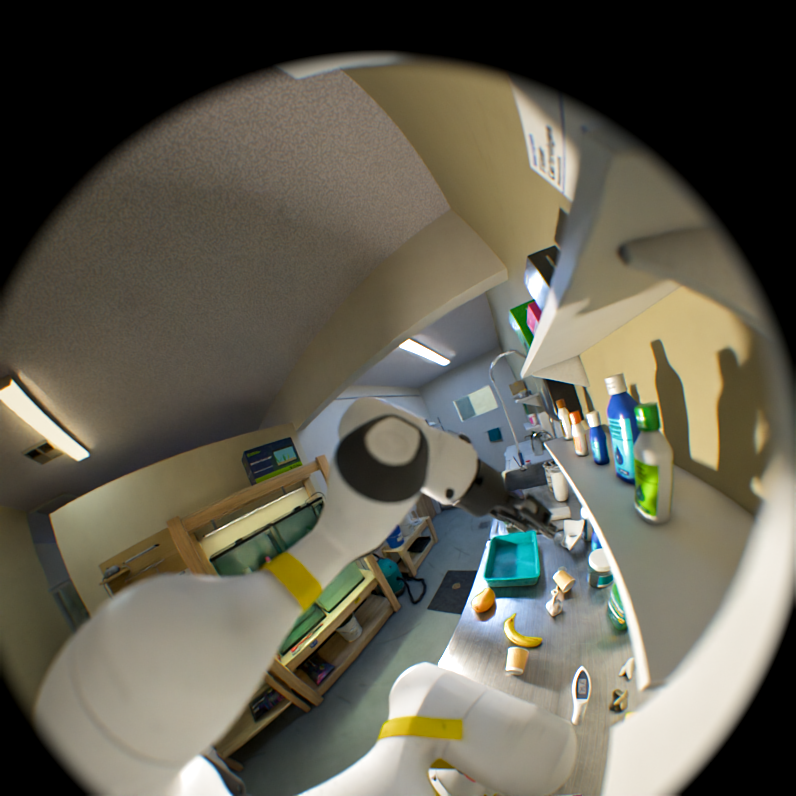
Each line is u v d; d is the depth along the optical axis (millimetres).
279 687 861
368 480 150
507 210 184
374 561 1788
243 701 54
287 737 661
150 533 825
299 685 941
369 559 1751
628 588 89
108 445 702
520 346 1267
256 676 70
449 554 2439
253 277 571
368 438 163
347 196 321
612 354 224
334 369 1358
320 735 690
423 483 173
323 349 1342
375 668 1228
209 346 820
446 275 677
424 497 3704
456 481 223
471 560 2108
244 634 82
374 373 2689
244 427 2275
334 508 191
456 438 245
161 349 571
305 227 424
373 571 1751
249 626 91
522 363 1583
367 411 223
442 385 4175
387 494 152
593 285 59
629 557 111
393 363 2577
